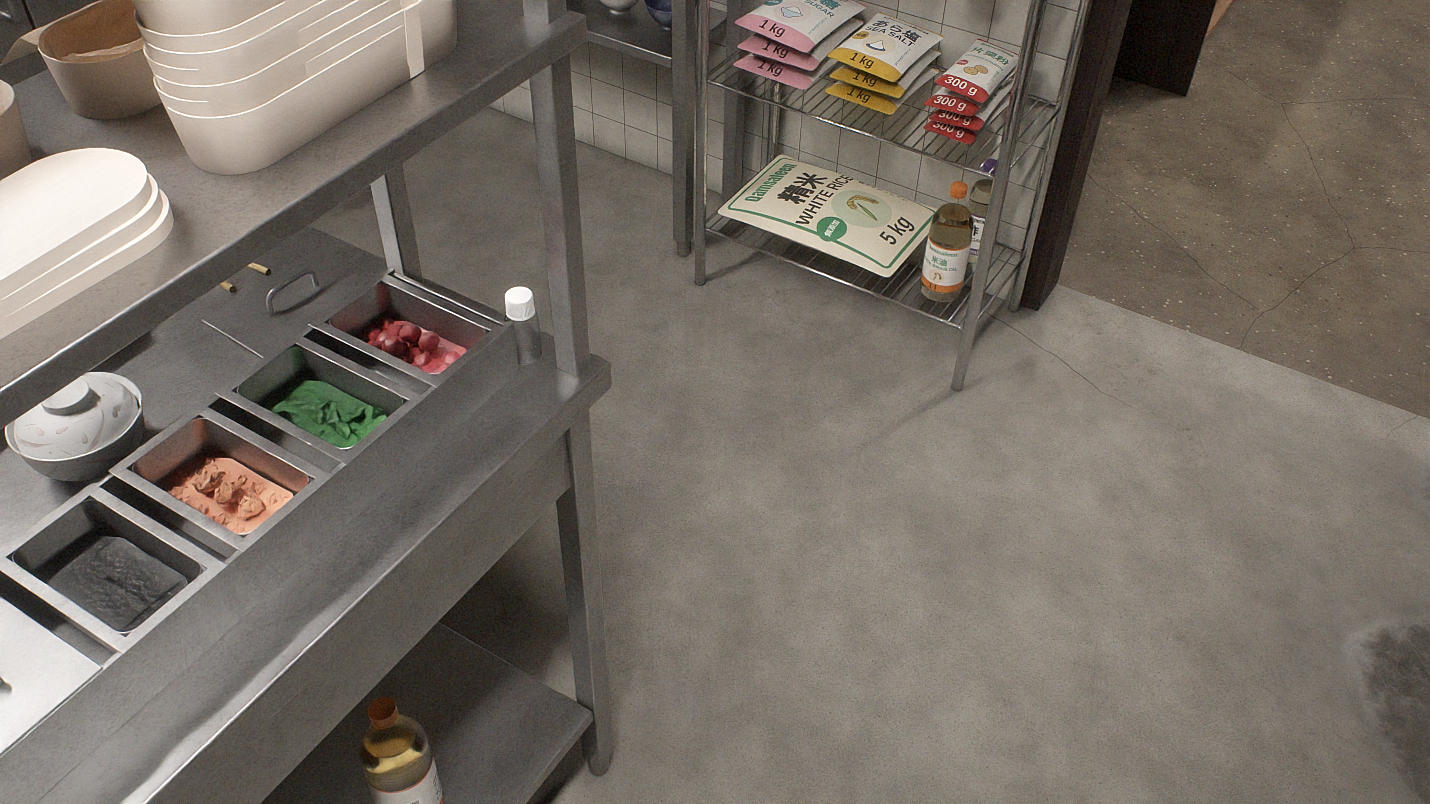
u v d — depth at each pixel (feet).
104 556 3.609
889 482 7.869
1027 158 8.427
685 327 8.927
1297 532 7.638
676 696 6.697
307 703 3.833
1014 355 8.781
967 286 9.341
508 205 9.978
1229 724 6.644
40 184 2.659
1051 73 7.968
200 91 2.737
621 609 7.108
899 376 8.595
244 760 3.665
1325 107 11.374
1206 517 7.711
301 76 2.901
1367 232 9.958
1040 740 6.549
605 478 7.843
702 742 6.498
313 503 3.704
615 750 6.454
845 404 8.380
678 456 7.995
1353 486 7.929
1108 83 8.169
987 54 7.636
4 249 2.492
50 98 3.139
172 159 2.951
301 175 2.913
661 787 6.307
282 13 2.779
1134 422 8.313
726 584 7.254
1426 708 6.742
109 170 2.703
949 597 7.220
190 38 2.652
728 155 9.612
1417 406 8.486
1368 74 11.840
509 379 4.386
